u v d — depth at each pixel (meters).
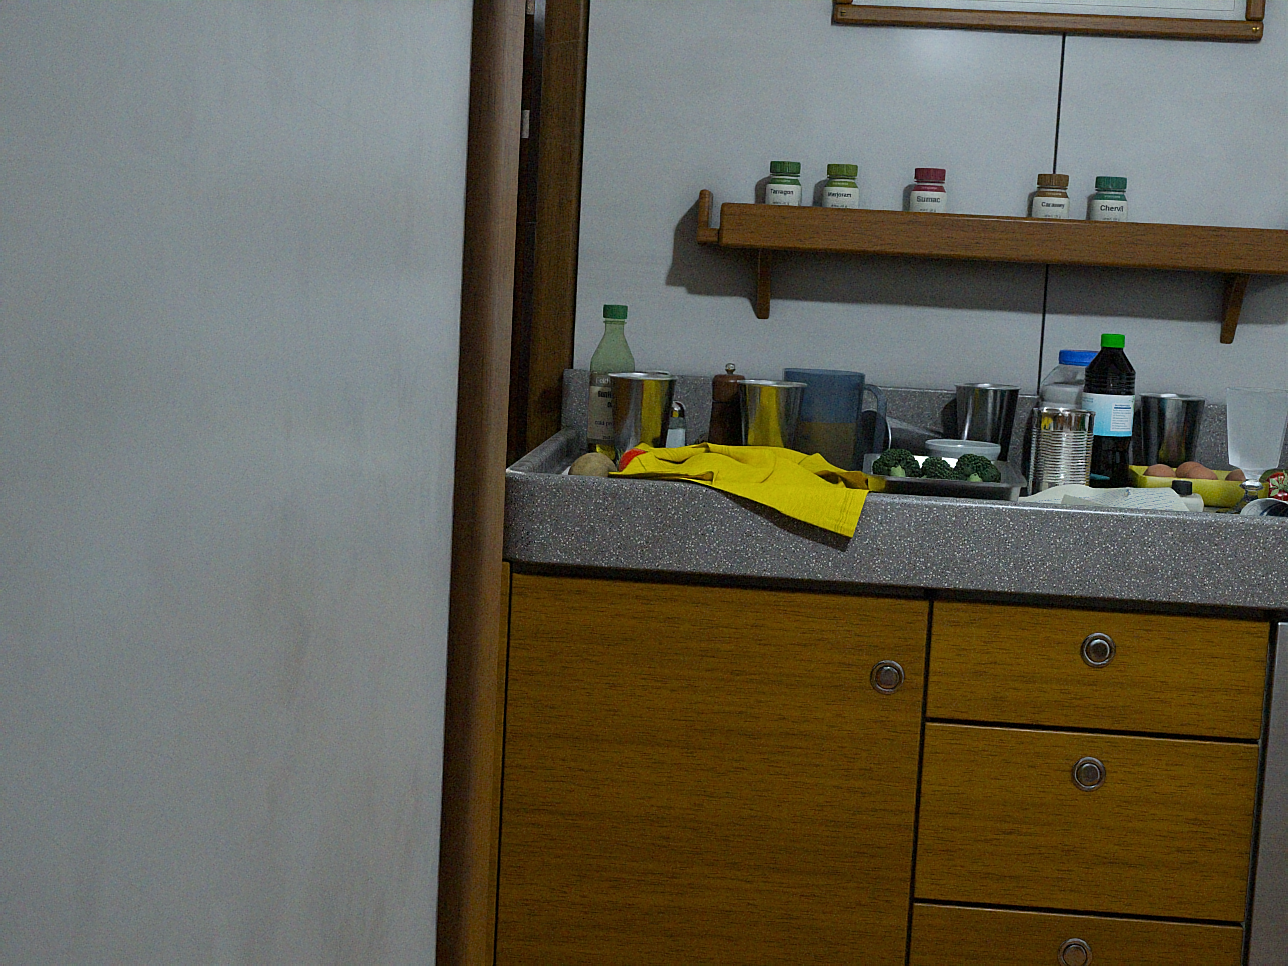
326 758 0.467
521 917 2.335
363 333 0.480
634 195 2.810
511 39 0.626
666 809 2.307
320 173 0.429
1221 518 2.208
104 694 0.313
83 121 0.290
